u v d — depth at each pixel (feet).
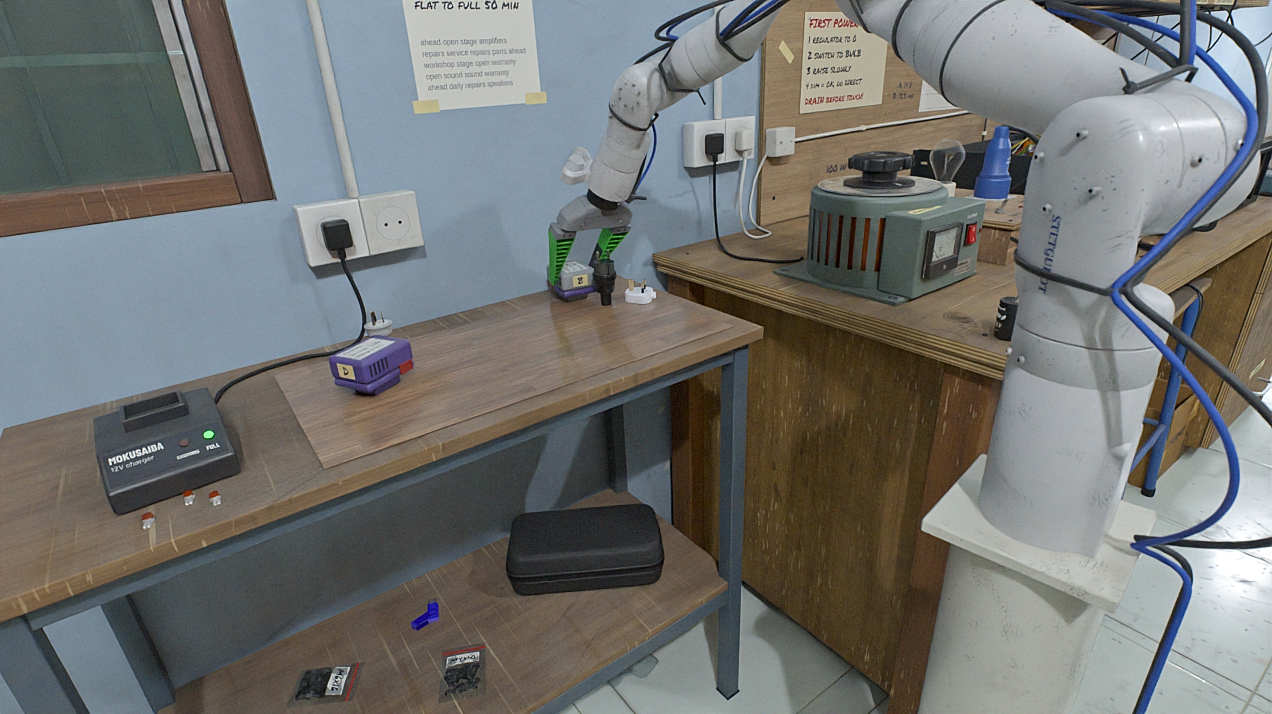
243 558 3.528
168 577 2.061
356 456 2.353
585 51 3.808
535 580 3.857
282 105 3.004
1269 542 1.277
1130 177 1.267
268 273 3.181
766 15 2.403
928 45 1.843
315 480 2.234
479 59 3.461
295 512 2.177
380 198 3.264
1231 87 1.333
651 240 4.525
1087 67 1.558
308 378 3.013
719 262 4.201
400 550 4.092
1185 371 1.255
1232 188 1.298
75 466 2.406
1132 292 1.314
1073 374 1.477
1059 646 1.710
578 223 3.389
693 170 4.557
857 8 2.341
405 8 3.178
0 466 2.435
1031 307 1.530
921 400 3.334
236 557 3.504
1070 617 1.668
